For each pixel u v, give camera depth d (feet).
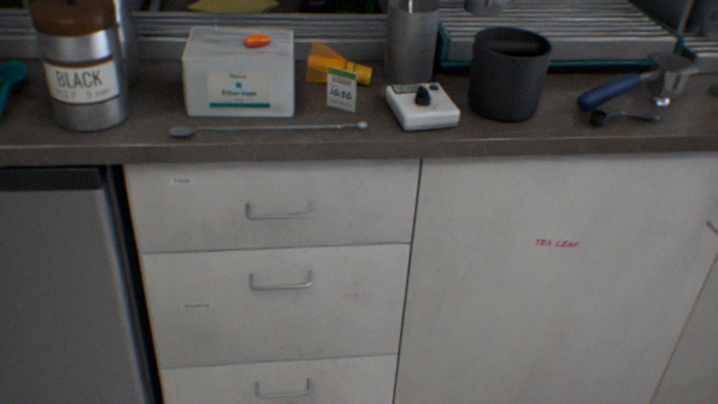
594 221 3.637
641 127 3.354
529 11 4.084
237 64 3.072
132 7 4.052
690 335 4.283
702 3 4.080
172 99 3.322
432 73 3.756
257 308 3.673
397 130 3.195
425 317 3.884
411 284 3.723
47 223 3.147
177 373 3.876
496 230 3.582
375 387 4.174
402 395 4.252
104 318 3.519
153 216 3.248
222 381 3.963
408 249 3.577
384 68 3.682
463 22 3.831
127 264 3.607
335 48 3.785
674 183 3.560
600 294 3.965
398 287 3.723
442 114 3.175
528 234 3.628
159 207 3.224
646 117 3.380
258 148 3.038
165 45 3.650
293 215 3.219
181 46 3.664
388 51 3.579
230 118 3.198
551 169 3.402
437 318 3.901
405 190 3.356
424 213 3.454
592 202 3.560
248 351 3.851
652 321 4.161
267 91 3.146
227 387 3.998
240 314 3.682
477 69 3.264
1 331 3.478
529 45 3.321
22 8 4.023
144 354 3.998
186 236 3.340
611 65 3.797
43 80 3.405
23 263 3.257
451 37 3.630
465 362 4.152
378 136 3.137
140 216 3.239
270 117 3.229
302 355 3.928
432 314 3.877
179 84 3.462
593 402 4.551
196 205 3.245
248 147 3.028
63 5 2.831
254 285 3.454
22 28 3.889
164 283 3.490
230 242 3.396
